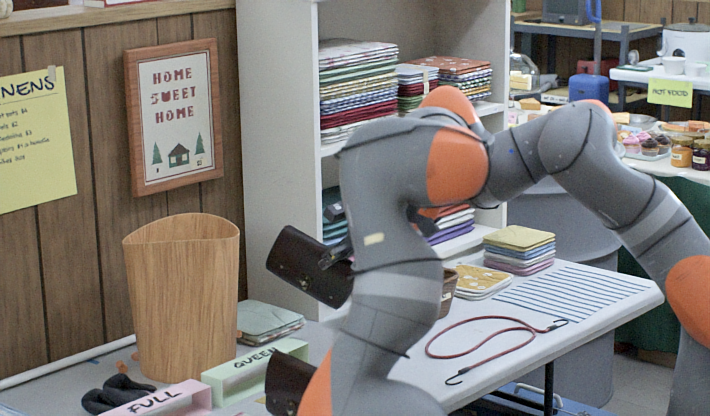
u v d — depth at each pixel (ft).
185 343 8.855
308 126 9.702
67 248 9.229
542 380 13.875
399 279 6.240
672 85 20.792
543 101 25.640
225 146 10.203
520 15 24.563
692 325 7.889
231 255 8.884
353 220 6.406
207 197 10.155
